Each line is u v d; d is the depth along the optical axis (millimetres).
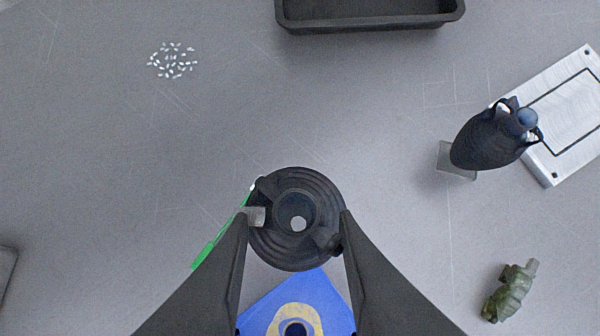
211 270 142
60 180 448
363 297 130
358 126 476
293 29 470
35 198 441
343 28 494
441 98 489
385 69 499
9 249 411
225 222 438
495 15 527
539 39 518
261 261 427
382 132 474
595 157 472
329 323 359
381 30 507
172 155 459
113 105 476
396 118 480
